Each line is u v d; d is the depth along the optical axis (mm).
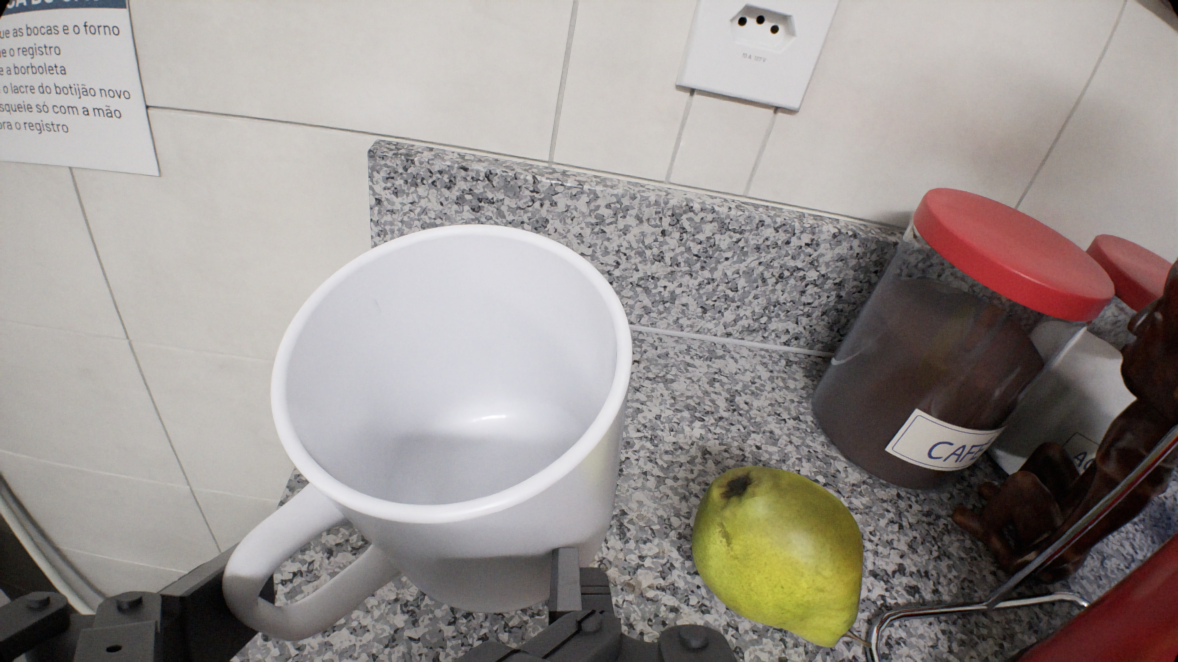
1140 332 234
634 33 302
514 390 217
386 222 347
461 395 214
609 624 103
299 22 292
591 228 352
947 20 295
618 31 301
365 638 215
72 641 90
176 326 422
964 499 333
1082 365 331
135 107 312
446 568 133
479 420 221
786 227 354
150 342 431
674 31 301
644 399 349
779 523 210
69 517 599
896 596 273
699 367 384
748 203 360
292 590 223
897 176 356
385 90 318
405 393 191
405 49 304
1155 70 302
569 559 136
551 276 160
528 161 349
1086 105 322
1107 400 306
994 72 312
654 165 350
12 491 571
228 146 334
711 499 231
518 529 120
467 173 328
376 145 325
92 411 483
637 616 244
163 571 671
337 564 235
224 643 119
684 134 338
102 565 670
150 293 402
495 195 337
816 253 366
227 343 434
